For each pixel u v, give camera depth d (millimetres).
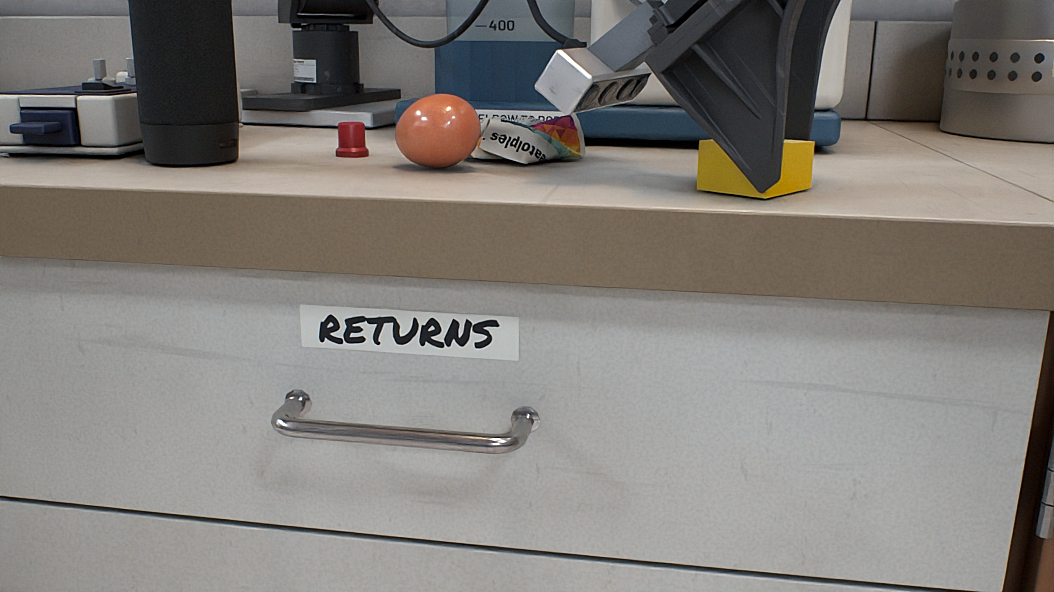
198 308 513
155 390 531
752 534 493
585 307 475
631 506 500
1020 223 412
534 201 451
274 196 467
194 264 484
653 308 470
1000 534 470
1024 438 455
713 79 448
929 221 417
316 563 544
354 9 863
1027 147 724
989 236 414
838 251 427
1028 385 448
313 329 504
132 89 633
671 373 477
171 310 516
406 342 497
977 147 719
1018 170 587
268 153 630
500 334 487
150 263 488
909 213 430
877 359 457
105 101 578
